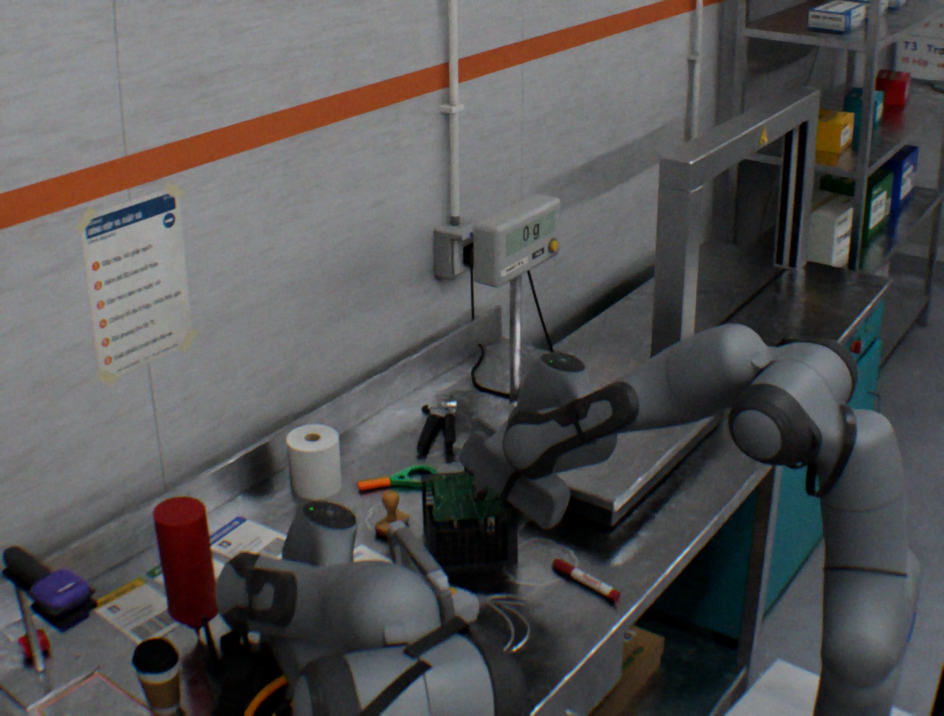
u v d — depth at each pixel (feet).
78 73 5.611
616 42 10.231
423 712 3.053
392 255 7.995
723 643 9.087
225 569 4.278
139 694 4.871
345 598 3.439
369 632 3.332
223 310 6.698
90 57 5.660
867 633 4.294
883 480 4.368
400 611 3.362
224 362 6.756
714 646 8.174
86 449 5.927
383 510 6.521
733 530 8.588
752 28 11.773
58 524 5.801
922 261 16.724
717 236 12.850
